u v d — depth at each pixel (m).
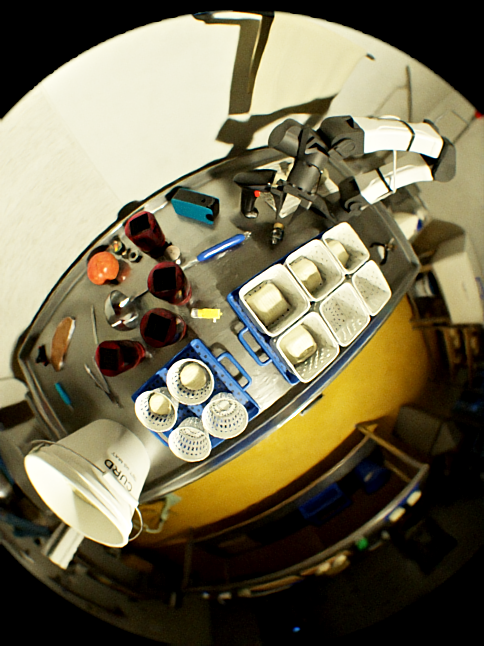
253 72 0.096
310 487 1.113
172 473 0.405
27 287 0.258
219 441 0.390
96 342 0.383
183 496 1.229
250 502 1.299
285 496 1.339
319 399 1.362
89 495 0.143
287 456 1.334
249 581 0.432
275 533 1.086
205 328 0.419
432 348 1.568
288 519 1.097
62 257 0.317
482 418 0.946
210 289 0.420
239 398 0.421
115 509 0.168
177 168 0.361
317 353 0.424
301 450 1.348
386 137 0.121
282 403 0.439
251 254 0.431
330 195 0.461
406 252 0.492
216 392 0.415
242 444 0.409
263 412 0.434
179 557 1.183
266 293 0.378
